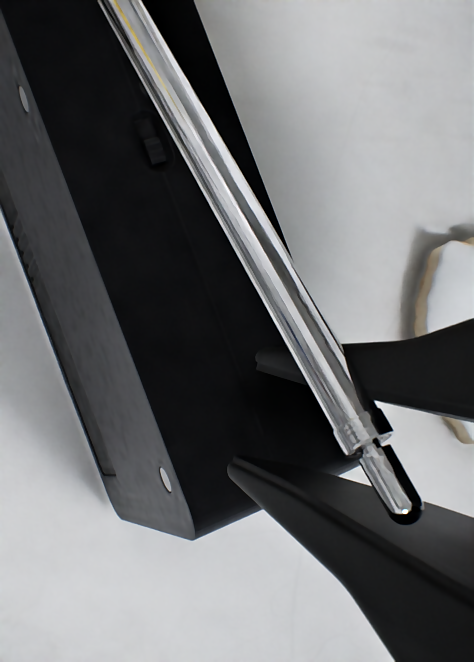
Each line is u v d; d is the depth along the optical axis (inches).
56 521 7.34
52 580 7.26
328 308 8.42
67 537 7.35
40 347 7.50
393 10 9.15
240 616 7.72
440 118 9.15
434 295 8.46
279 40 8.66
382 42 9.05
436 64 9.23
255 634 7.74
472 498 8.63
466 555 3.65
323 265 8.47
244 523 7.85
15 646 7.10
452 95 9.24
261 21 8.63
